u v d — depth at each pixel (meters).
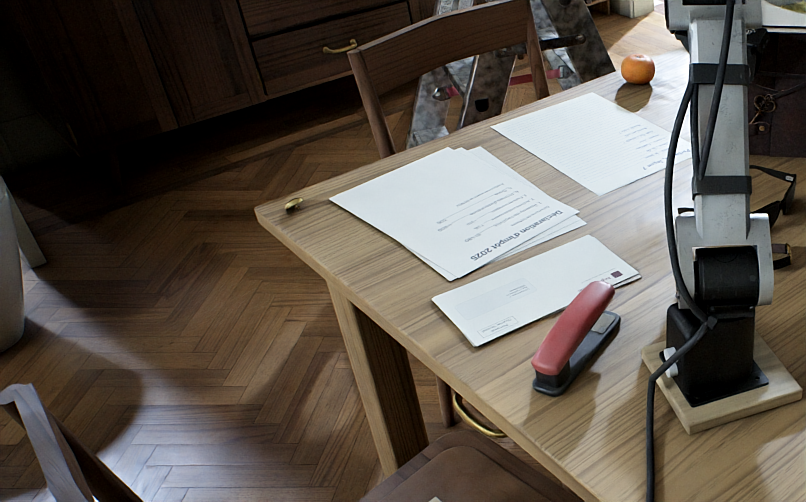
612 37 3.807
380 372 1.369
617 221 1.199
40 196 2.698
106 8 2.426
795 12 1.565
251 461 1.823
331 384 2.014
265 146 2.971
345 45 2.968
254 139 3.013
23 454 1.838
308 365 2.067
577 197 1.251
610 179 1.293
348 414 1.936
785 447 0.861
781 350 0.980
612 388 0.929
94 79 2.478
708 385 0.896
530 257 1.128
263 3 2.717
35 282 2.334
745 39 0.818
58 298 2.277
